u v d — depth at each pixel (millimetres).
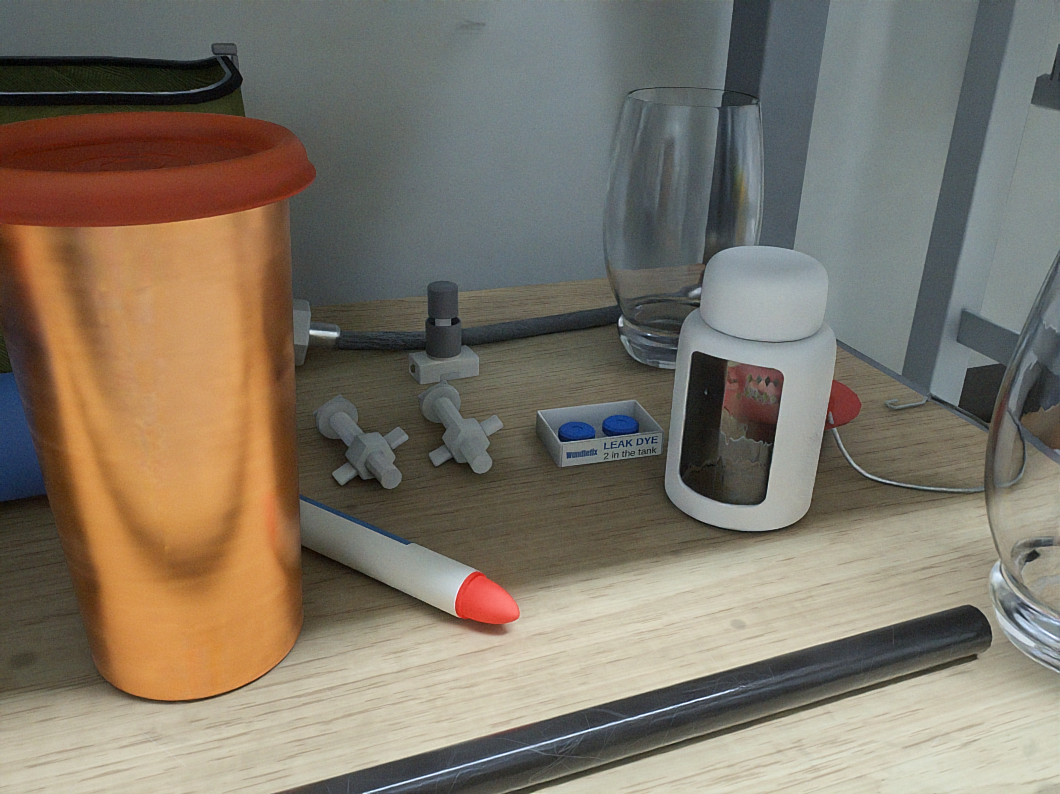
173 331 238
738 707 281
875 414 484
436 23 614
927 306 706
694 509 386
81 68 490
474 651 317
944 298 689
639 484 416
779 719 292
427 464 427
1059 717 296
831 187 774
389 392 494
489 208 678
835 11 711
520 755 259
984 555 374
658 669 311
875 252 818
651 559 366
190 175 222
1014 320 911
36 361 242
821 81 731
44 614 328
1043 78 733
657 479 421
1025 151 831
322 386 498
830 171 768
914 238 827
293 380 283
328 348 544
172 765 270
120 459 250
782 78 610
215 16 569
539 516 391
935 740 286
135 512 258
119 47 558
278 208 253
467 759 255
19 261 228
